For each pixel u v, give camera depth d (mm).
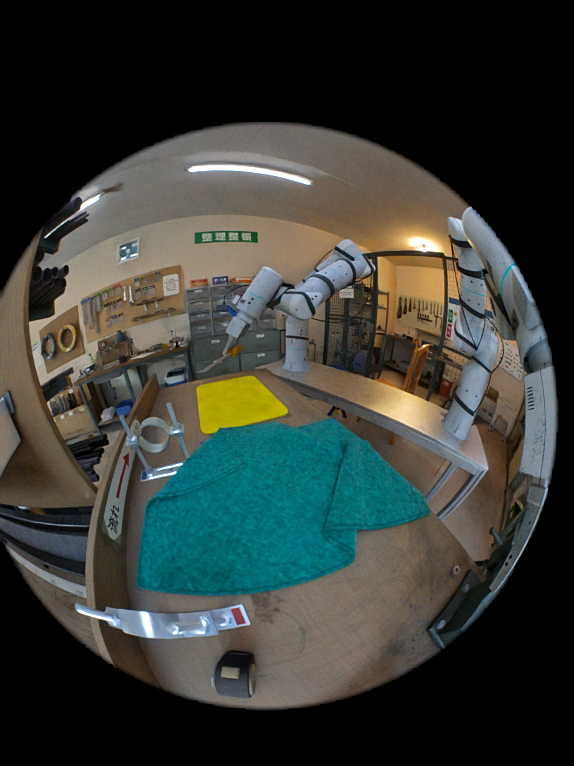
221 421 493
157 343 2071
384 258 2441
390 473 303
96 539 125
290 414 520
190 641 79
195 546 210
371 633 74
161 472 335
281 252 1984
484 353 252
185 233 1392
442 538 156
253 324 2306
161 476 326
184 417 526
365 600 124
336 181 556
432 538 166
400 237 1295
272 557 200
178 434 301
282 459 365
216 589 156
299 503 276
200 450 367
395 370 3719
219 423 485
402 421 535
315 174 512
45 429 119
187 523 242
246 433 444
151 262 1451
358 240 1972
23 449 92
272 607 139
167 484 289
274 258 2013
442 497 917
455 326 333
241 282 1897
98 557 109
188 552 200
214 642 86
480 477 285
